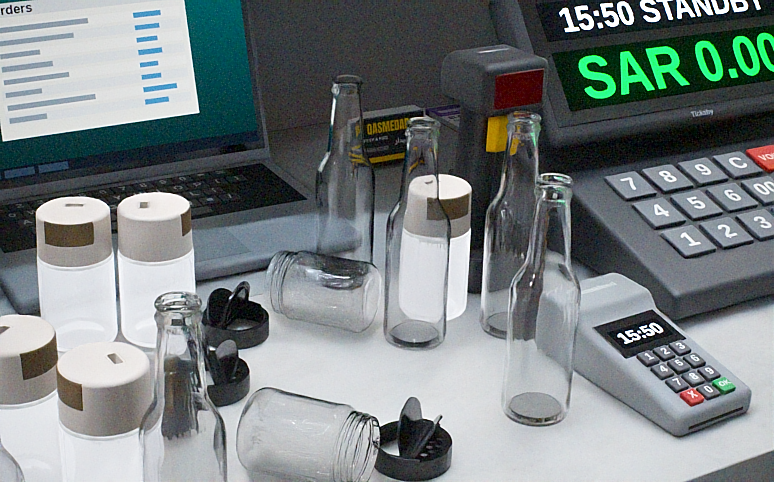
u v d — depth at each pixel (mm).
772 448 994
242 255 1231
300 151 1524
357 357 1100
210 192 1360
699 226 1239
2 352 856
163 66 1394
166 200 1089
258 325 1111
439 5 1633
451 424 1012
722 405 1016
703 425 1012
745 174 1321
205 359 1056
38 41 1332
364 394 1048
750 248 1226
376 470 954
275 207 1334
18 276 1177
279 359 1093
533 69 1161
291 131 1582
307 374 1073
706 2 1376
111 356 861
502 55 1172
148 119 1390
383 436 981
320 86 1591
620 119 1290
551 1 1294
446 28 1650
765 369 1102
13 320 896
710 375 1033
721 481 974
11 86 1322
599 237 1229
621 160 1315
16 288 1156
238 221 1300
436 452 947
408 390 1056
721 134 1395
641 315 1092
